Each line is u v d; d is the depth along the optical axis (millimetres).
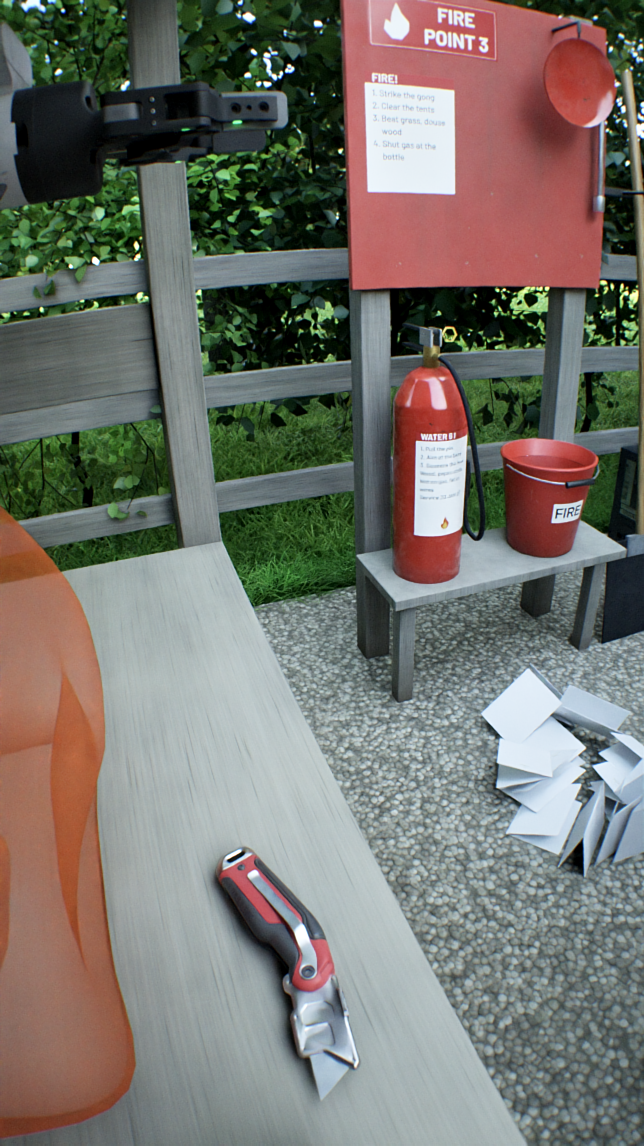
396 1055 285
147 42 525
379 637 1740
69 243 1476
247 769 475
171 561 776
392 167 1174
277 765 478
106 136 291
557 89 1105
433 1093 265
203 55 1667
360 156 1145
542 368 2089
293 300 2049
